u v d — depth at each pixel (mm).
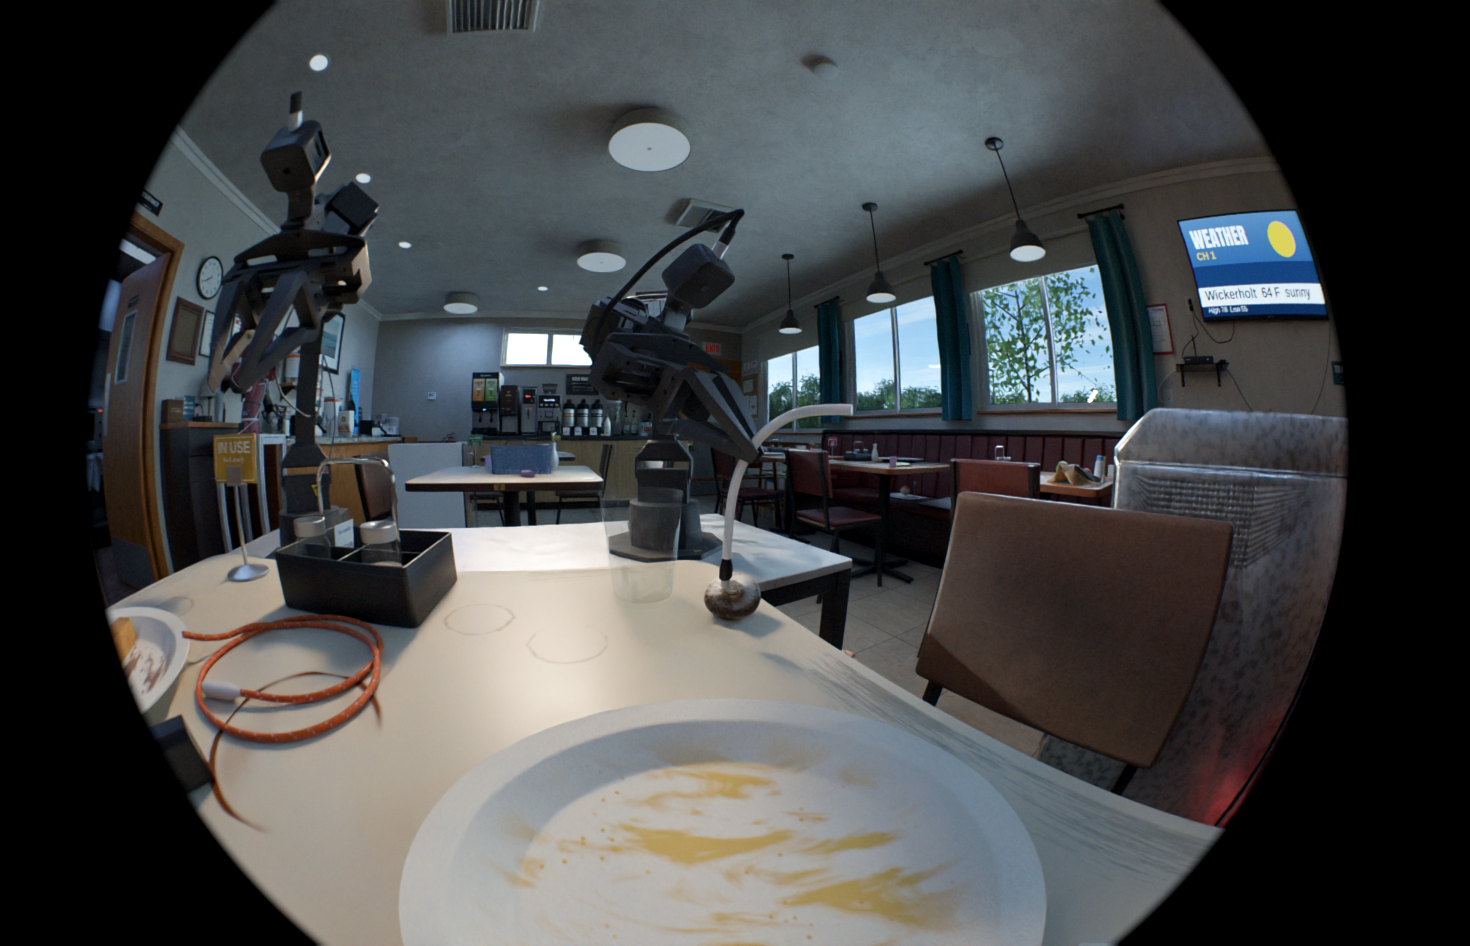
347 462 256
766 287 4371
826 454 2065
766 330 5559
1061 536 309
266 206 1017
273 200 1021
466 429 4674
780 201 2514
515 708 177
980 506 416
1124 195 1132
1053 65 631
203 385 854
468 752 131
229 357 102
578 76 1203
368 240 2147
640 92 1388
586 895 67
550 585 382
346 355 3167
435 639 231
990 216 2158
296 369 1980
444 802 82
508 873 67
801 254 3423
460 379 4600
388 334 4071
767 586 541
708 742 160
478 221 2427
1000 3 456
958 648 394
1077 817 60
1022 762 110
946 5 598
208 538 763
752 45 1076
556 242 3044
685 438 5266
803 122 1617
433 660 203
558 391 5183
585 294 4486
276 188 96
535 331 5069
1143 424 365
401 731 126
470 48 813
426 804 87
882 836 94
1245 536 167
